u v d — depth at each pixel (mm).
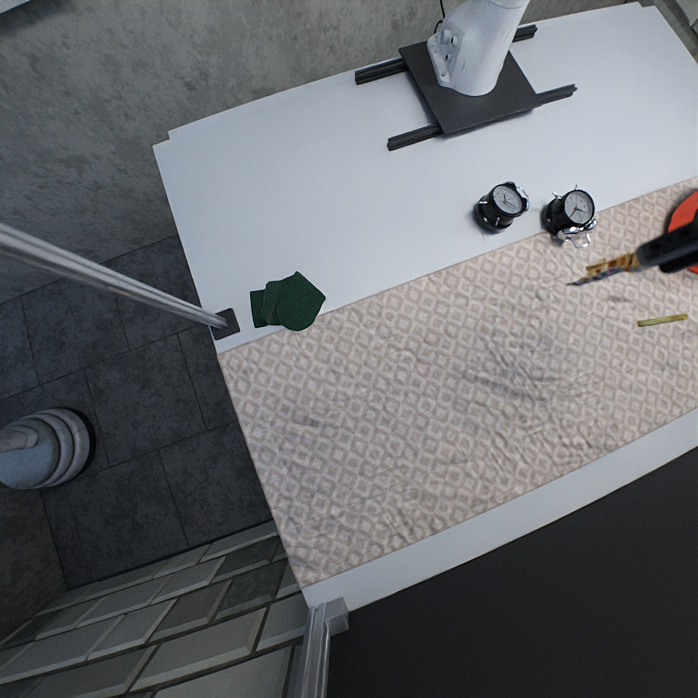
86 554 1112
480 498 465
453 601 392
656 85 572
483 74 493
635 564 333
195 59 669
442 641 341
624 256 206
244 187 532
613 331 501
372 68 545
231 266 512
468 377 489
